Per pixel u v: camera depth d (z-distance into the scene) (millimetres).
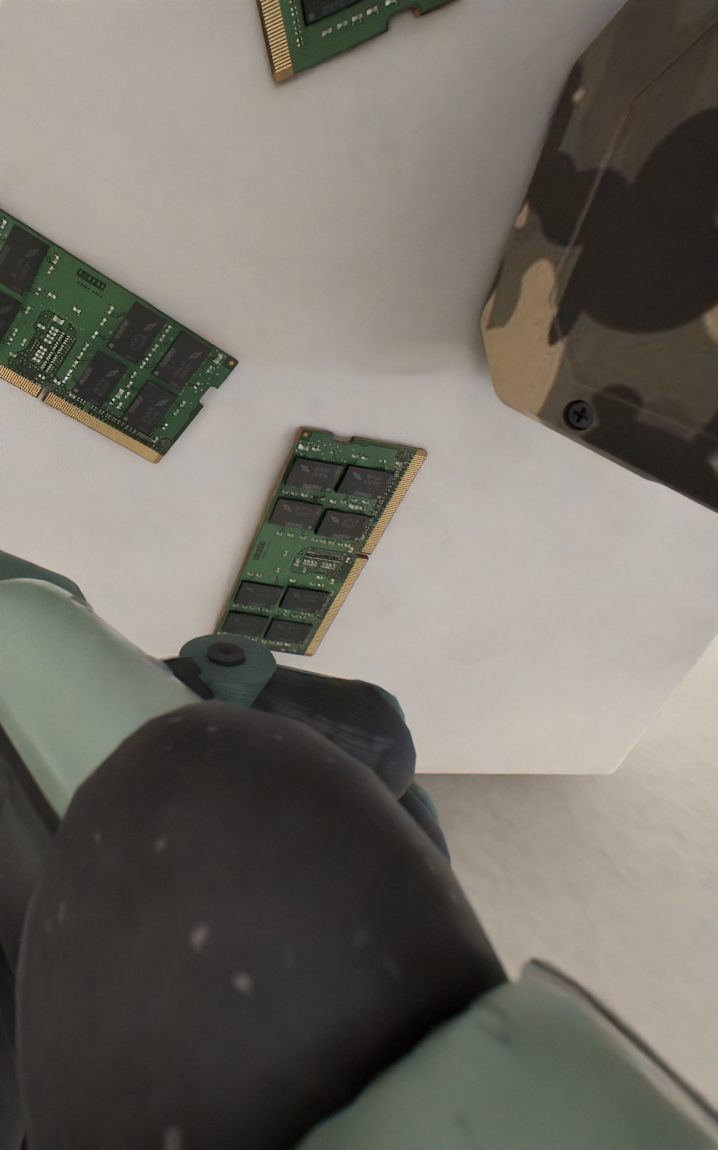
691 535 115
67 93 80
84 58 77
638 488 110
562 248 76
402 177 84
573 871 148
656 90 64
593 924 137
